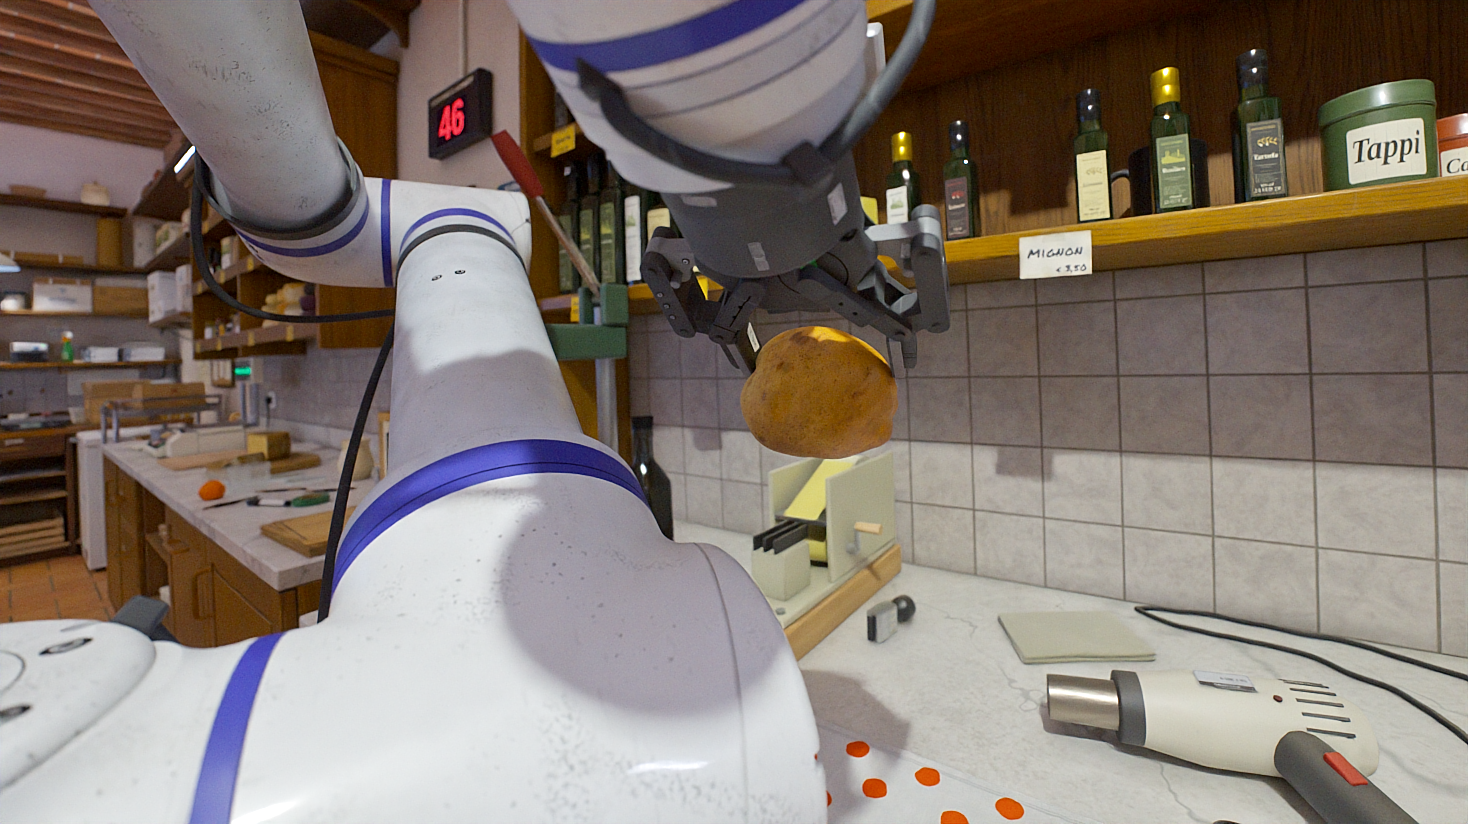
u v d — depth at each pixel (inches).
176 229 148.73
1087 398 30.59
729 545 41.38
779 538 27.02
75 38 113.55
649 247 10.38
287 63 12.20
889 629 27.09
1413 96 18.55
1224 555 27.14
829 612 27.68
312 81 13.66
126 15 9.60
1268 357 26.15
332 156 16.87
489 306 16.54
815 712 21.67
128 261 171.79
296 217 18.05
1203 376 27.61
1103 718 18.47
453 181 70.50
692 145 6.03
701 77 5.42
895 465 36.94
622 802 6.46
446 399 12.76
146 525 82.11
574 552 8.91
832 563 28.62
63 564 138.28
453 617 7.61
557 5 5.00
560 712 6.76
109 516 102.14
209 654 6.78
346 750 5.78
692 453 46.99
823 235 8.18
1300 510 25.50
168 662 6.52
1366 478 24.21
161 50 10.42
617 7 4.88
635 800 6.53
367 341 76.04
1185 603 28.05
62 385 159.24
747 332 12.55
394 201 22.71
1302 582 25.45
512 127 62.73
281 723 5.82
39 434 140.12
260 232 17.71
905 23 28.03
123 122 156.48
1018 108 32.40
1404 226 19.55
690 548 10.25
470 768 6.04
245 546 43.32
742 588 9.12
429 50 74.39
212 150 14.00
